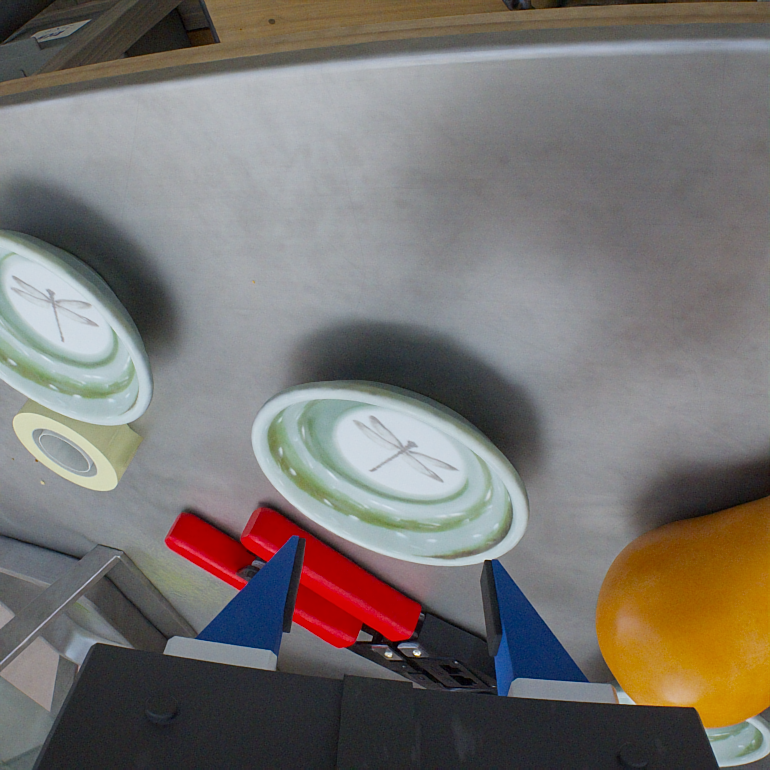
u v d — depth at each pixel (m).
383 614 0.367
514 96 0.173
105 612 0.519
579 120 0.171
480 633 0.387
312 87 0.189
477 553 0.281
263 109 0.199
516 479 0.240
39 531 0.517
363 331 0.249
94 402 0.309
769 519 0.213
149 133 0.218
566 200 0.188
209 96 0.202
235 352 0.282
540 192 0.189
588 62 0.160
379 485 0.296
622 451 0.248
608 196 0.183
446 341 0.240
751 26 0.147
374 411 0.263
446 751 0.138
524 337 0.227
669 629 0.219
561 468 0.266
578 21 0.168
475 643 0.384
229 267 0.249
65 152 0.235
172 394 0.318
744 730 0.348
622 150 0.173
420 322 0.238
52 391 0.314
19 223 0.270
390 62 0.177
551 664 0.180
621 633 0.231
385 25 0.192
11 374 0.311
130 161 0.229
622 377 0.225
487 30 0.175
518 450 0.267
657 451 0.243
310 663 0.515
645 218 0.184
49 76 0.240
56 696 0.664
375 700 0.145
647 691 0.224
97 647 0.151
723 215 0.175
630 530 0.279
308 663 0.516
